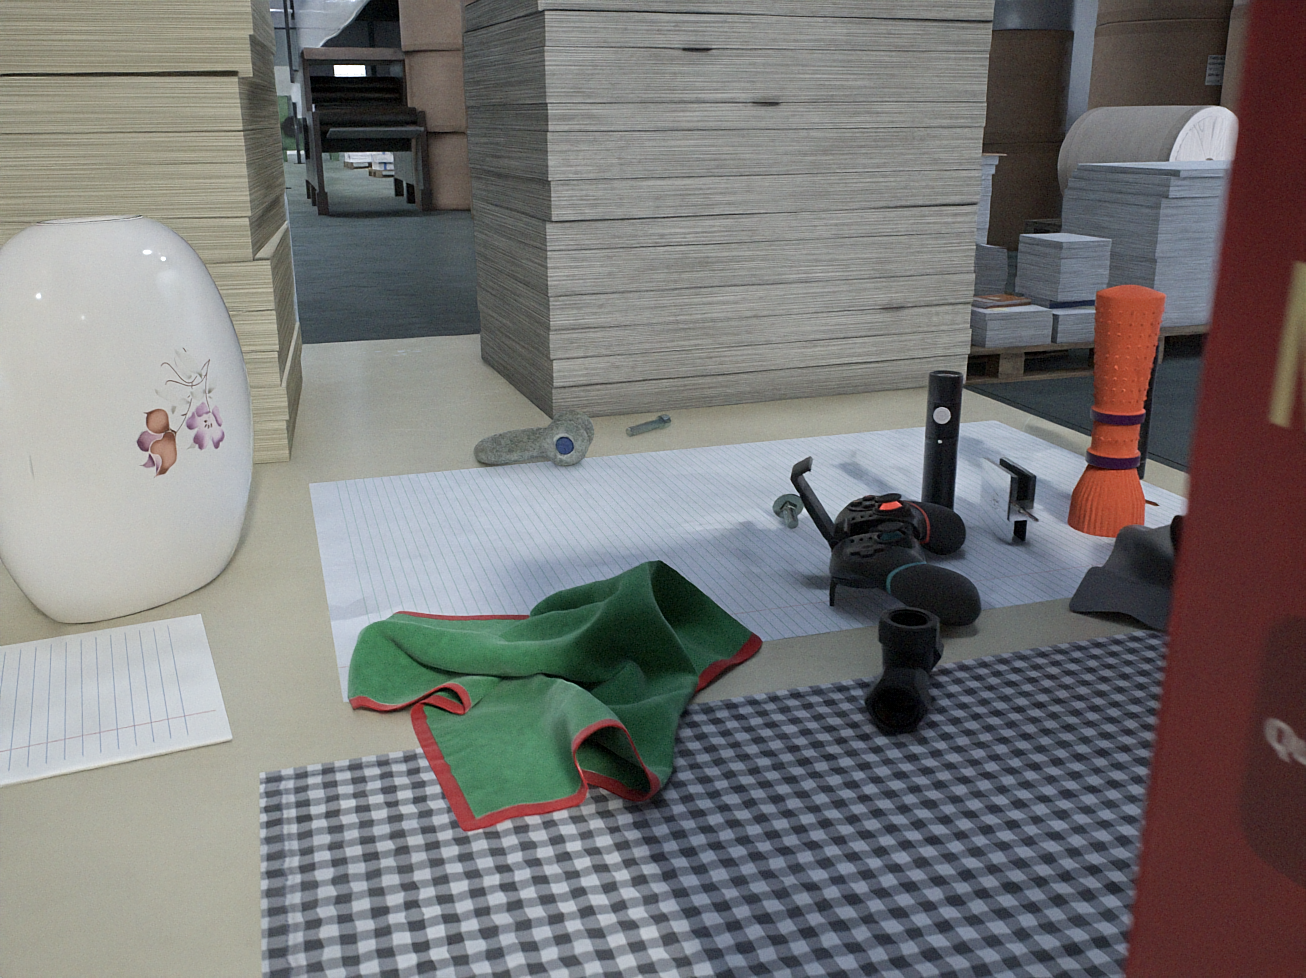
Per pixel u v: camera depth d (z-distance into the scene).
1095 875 0.491
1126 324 0.839
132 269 0.711
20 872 0.499
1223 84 7.315
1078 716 0.620
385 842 0.517
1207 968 0.189
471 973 0.437
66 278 0.683
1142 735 0.601
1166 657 0.190
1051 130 9.276
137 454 0.715
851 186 1.266
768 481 1.020
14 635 0.728
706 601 0.706
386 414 1.258
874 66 1.237
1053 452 1.100
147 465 0.722
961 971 0.437
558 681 0.619
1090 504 0.882
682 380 1.262
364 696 0.629
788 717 0.621
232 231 1.021
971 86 1.283
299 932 0.460
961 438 1.149
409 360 1.534
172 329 0.730
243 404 0.799
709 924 0.463
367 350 1.601
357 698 0.628
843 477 1.029
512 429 1.195
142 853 0.512
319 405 1.299
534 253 1.220
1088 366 5.108
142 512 0.727
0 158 0.969
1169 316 5.312
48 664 0.681
